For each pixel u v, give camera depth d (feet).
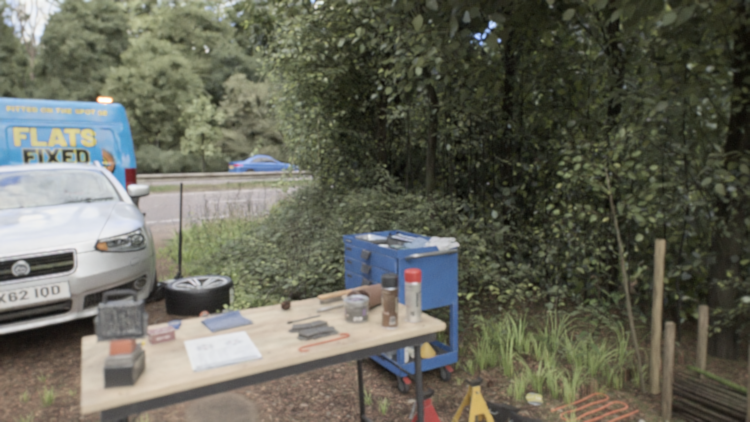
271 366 5.169
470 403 8.723
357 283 11.196
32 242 12.048
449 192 20.248
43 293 11.714
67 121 28.878
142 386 4.670
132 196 17.244
